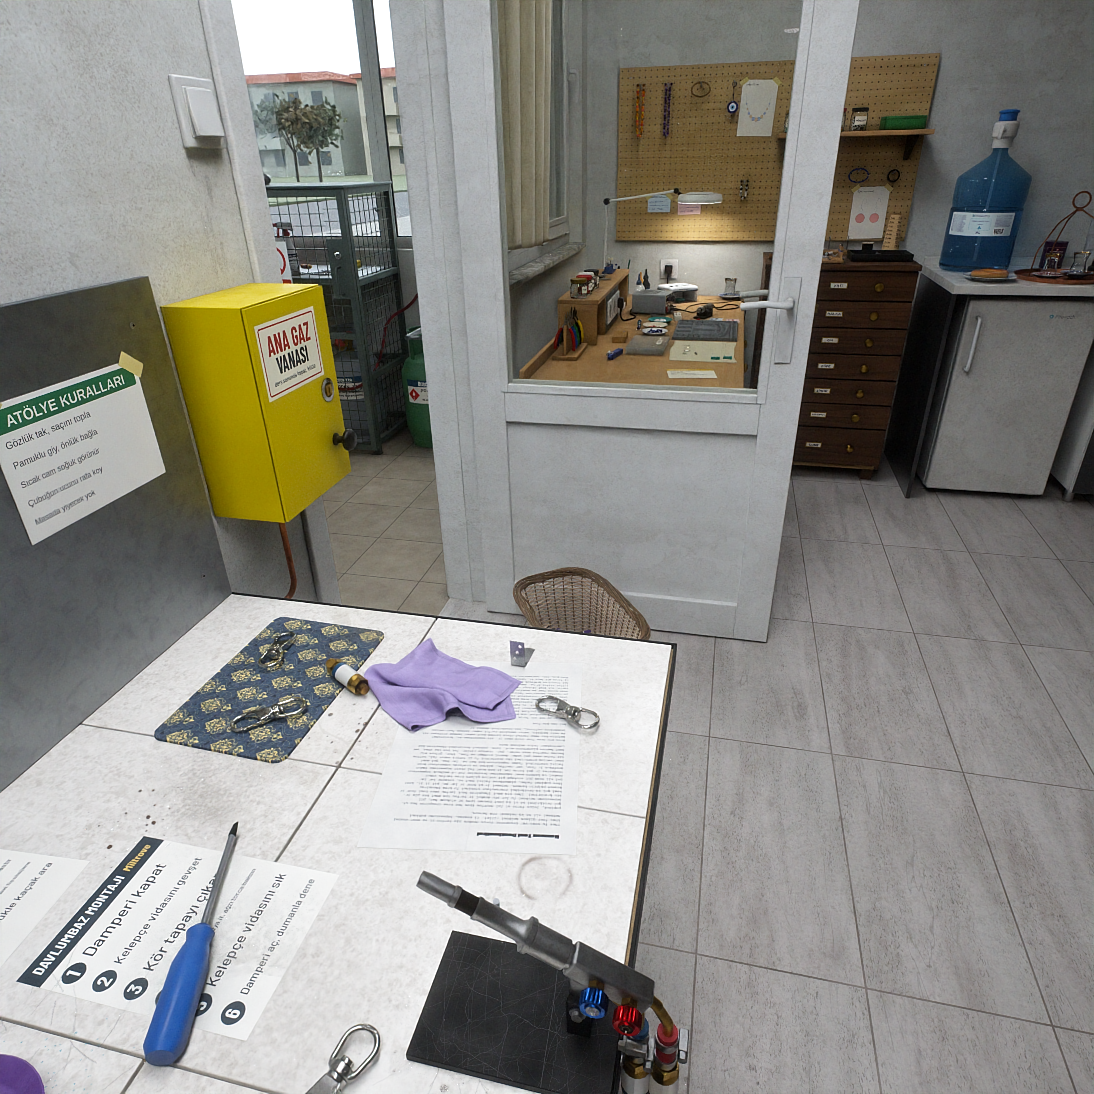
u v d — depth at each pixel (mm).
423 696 871
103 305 843
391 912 642
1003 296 2905
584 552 2316
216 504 1076
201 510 1037
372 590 2638
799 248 1766
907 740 1916
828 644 2295
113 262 871
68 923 638
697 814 1714
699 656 2254
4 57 722
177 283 975
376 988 583
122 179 873
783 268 1794
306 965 601
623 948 608
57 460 801
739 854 1614
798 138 1663
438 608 2524
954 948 1415
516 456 2214
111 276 870
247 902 653
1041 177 3085
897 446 3471
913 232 3281
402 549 2912
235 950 613
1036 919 1465
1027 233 3187
